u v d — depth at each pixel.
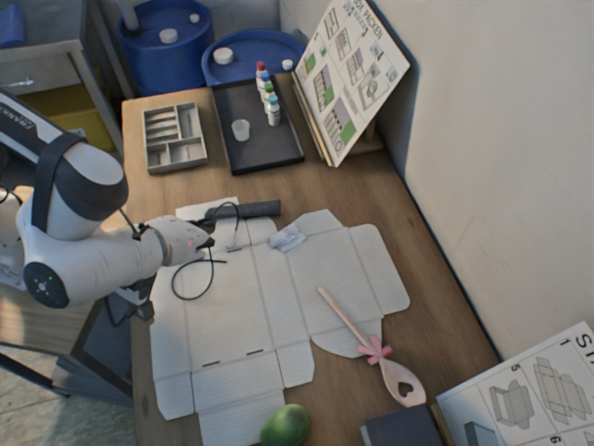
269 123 1.205
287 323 0.862
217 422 0.761
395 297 0.890
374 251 0.955
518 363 0.630
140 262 0.627
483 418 0.673
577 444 0.556
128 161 1.138
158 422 0.765
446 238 0.934
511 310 0.755
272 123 1.189
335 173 1.097
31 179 1.952
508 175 0.681
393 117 1.068
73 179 0.516
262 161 1.122
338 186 1.071
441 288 0.903
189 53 1.735
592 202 0.530
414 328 0.854
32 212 0.542
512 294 0.741
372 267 0.932
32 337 0.989
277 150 1.144
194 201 1.054
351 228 0.993
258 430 0.752
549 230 0.617
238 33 1.715
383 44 0.955
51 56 1.425
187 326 0.865
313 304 0.885
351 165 1.111
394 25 0.953
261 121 1.211
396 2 0.918
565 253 0.595
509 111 0.644
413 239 0.975
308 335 0.848
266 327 0.859
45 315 1.020
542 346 0.601
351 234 0.983
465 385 0.707
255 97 1.271
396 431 0.680
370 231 0.987
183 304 0.893
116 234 0.624
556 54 0.533
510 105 0.639
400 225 0.998
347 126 1.050
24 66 1.429
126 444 1.515
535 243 0.653
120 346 1.464
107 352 1.453
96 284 0.559
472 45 0.695
